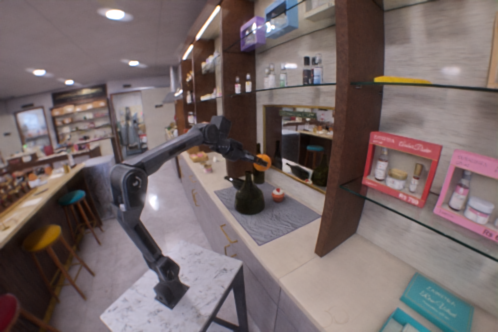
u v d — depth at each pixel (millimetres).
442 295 355
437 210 331
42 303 796
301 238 747
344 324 381
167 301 443
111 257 1560
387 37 449
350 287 492
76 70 2542
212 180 1363
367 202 677
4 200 719
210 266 613
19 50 1153
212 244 1611
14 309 406
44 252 1024
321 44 693
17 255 724
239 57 1106
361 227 718
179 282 486
